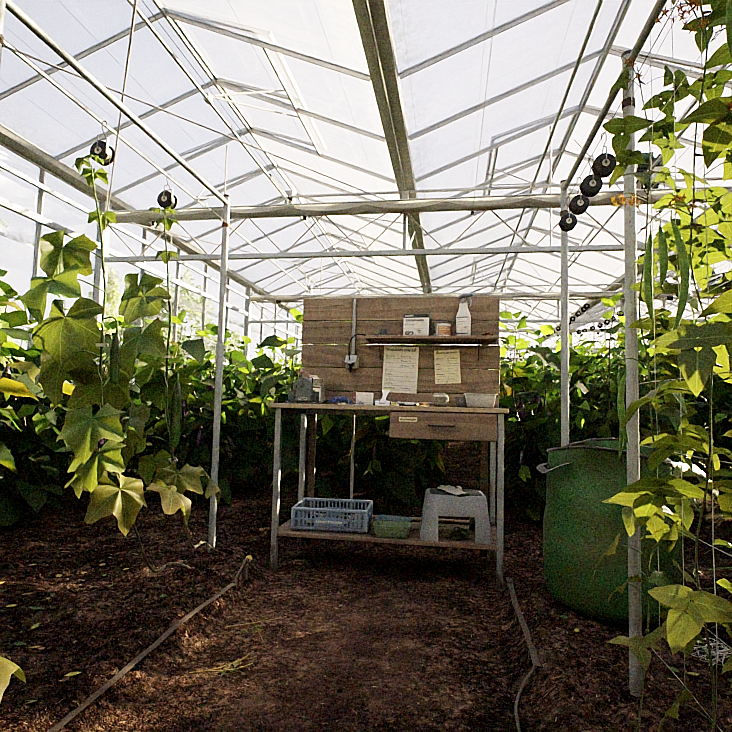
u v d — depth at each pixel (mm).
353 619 2084
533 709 1458
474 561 2908
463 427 2531
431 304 3142
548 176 6207
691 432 1284
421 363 3125
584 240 7540
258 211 4989
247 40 3597
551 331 3629
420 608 2216
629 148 1539
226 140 5326
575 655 1633
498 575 2481
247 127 5207
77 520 3357
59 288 1544
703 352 936
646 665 1204
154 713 1426
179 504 1844
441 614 2157
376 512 3795
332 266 10049
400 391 3131
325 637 1913
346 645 1856
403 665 1721
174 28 3846
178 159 2230
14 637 1681
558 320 8513
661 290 1347
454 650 1839
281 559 2862
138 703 1470
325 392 3205
